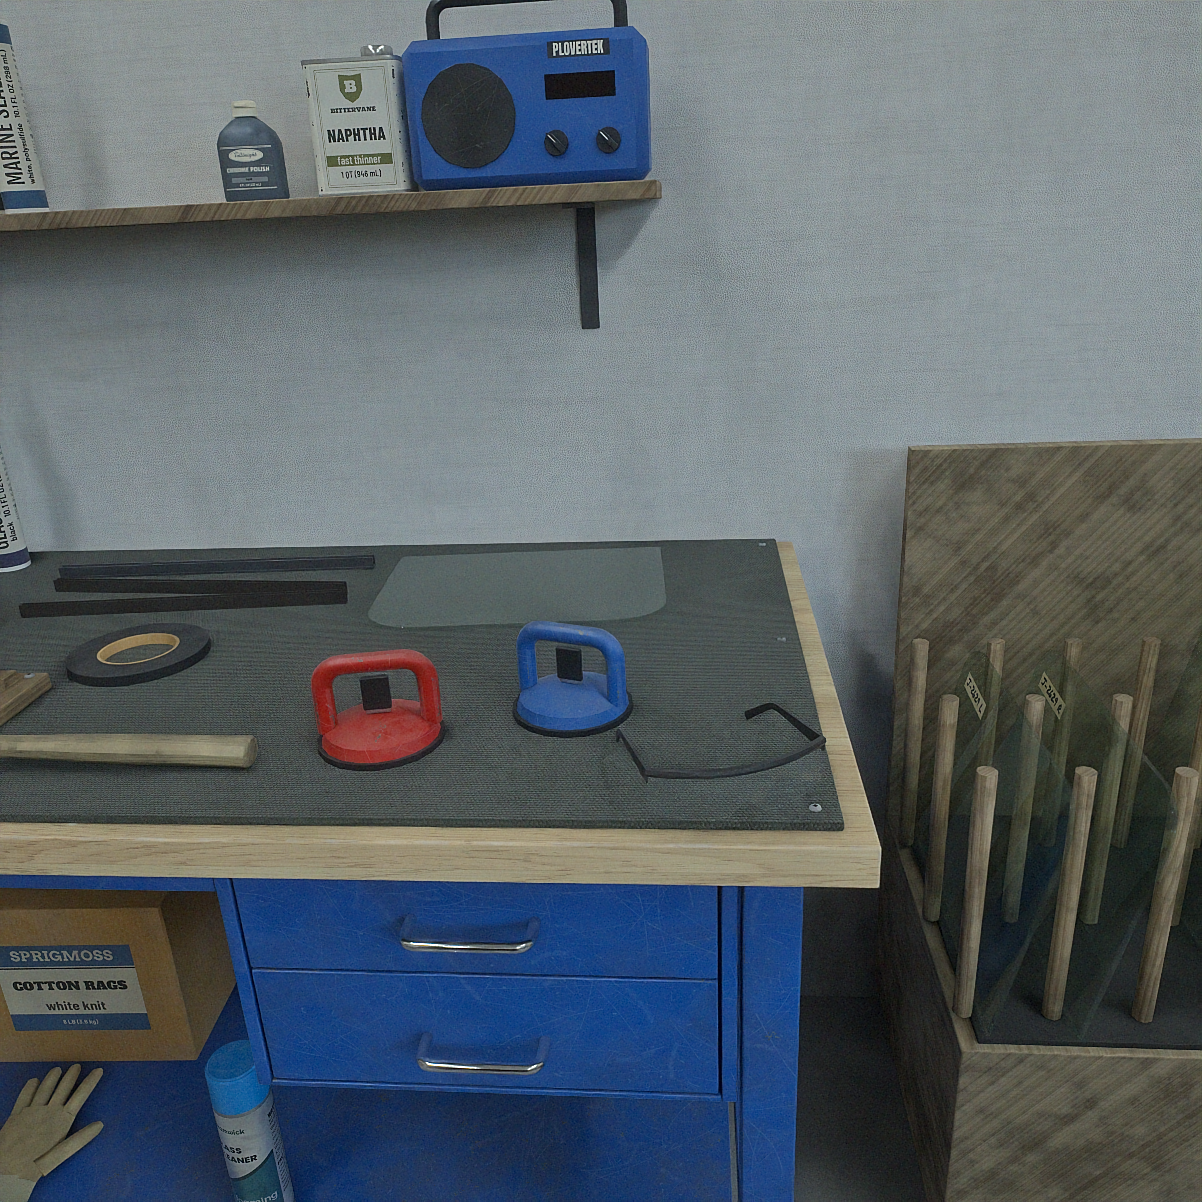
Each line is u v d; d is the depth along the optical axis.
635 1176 1.269
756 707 0.921
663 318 1.380
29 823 0.848
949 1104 1.168
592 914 0.879
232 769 0.900
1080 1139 1.143
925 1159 1.299
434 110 1.171
